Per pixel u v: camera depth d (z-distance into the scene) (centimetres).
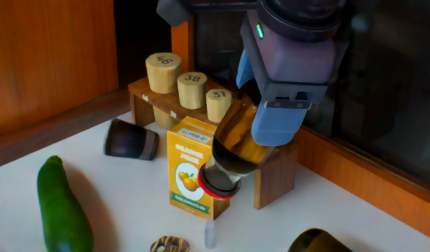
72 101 102.3
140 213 87.6
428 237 84.3
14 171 94.6
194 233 84.7
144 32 134.1
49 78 98.1
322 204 89.3
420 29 116.8
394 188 85.3
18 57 93.5
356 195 90.4
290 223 86.2
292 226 85.8
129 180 93.1
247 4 61.1
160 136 101.6
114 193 90.9
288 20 59.6
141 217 87.0
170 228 85.4
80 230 77.2
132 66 123.1
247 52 66.3
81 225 77.9
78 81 101.6
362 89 103.8
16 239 83.6
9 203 89.1
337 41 63.3
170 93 97.5
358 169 88.5
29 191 91.1
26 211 87.8
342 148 91.0
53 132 99.2
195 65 108.9
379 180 86.6
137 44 130.0
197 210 86.3
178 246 82.3
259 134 66.1
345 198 90.3
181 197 86.9
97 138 101.1
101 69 103.5
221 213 87.2
